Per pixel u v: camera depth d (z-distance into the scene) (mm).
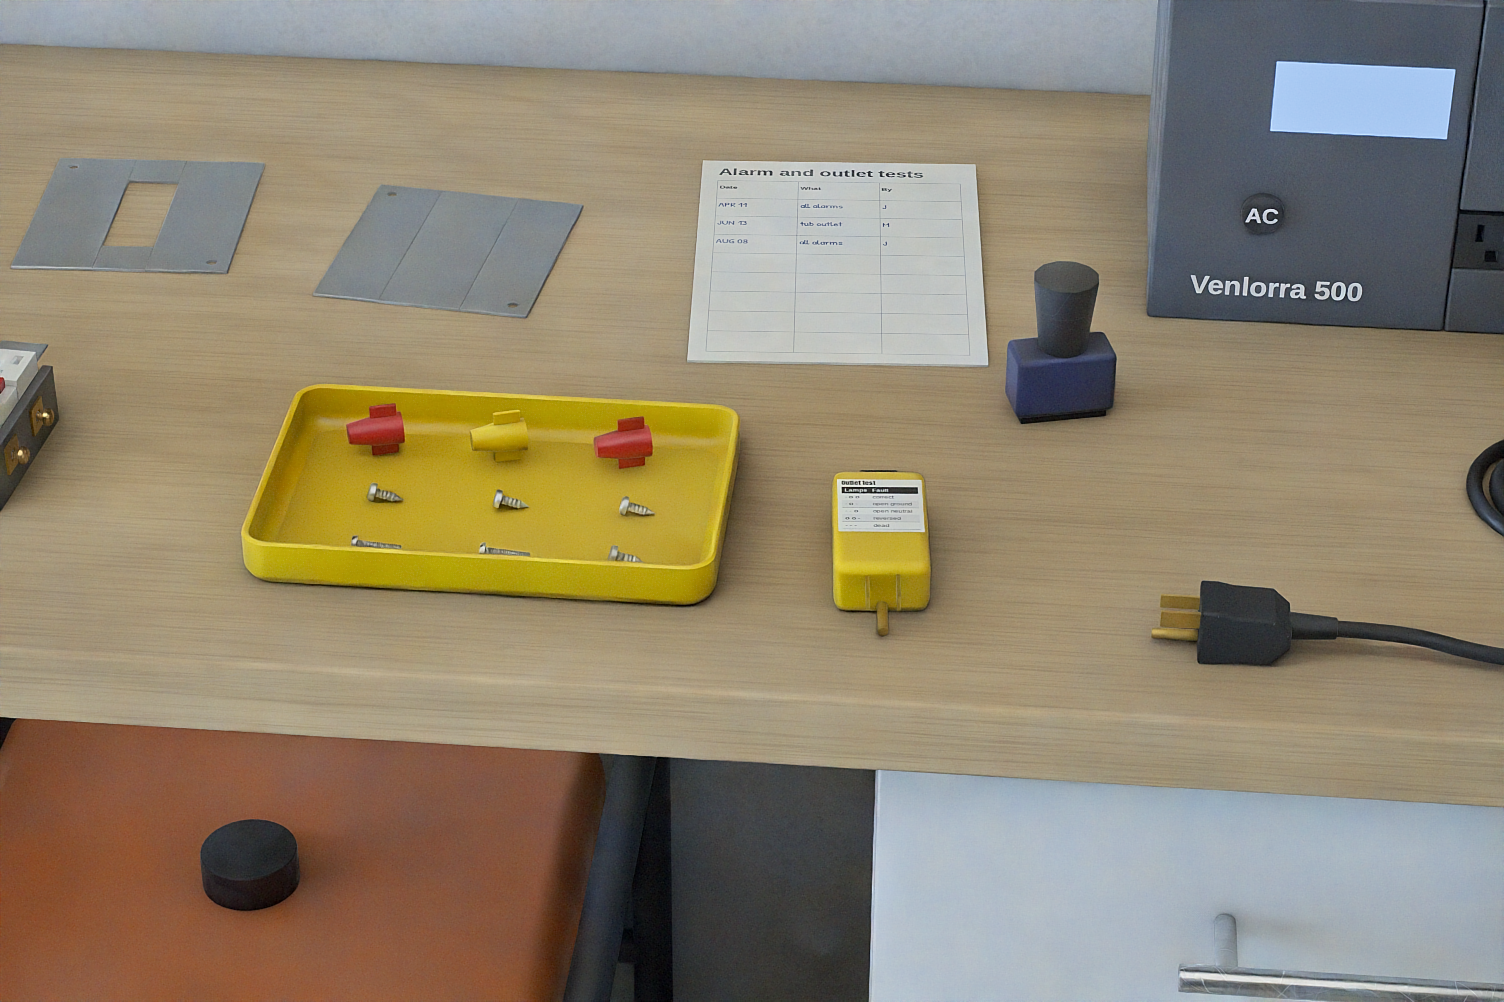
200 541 1466
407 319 1625
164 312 1629
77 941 1864
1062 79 1832
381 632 1410
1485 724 1361
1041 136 1787
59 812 1958
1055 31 1817
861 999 2199
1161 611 1388
